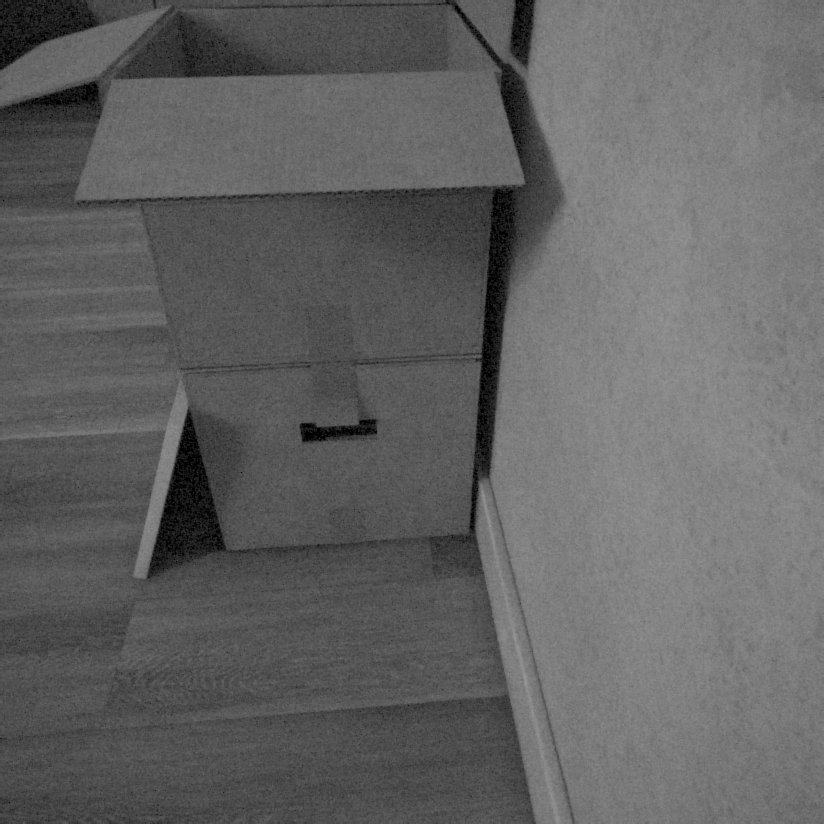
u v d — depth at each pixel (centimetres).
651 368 38.1
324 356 75.7
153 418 115.9
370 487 88.8
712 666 33.0
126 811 68.5
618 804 47.7
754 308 27.8
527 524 70.8
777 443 26.8
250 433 81.5
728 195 29.3
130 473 105.7
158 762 72.2
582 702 54.9
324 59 87.0
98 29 80.5
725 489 30.9
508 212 71.4
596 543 49.2
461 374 78.9
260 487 87.1
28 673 80.0
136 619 85.6
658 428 37.6
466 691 78.3
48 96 256.5
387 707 76.8
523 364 68.6
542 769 63.1
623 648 45.0
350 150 51.3
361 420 89.5
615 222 42.2
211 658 81.5
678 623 36.5
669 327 35.6
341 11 83.9
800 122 24.3
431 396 80.5
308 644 82.9
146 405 118.6
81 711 76.5
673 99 33.8
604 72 42.6
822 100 23.2
